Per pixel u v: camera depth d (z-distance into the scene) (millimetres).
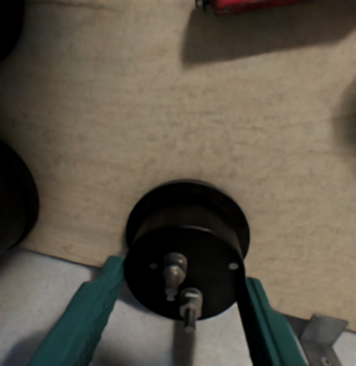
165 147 146
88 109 142
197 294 122
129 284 129
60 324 84
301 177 144
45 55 133
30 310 163
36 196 160
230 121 137
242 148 142
